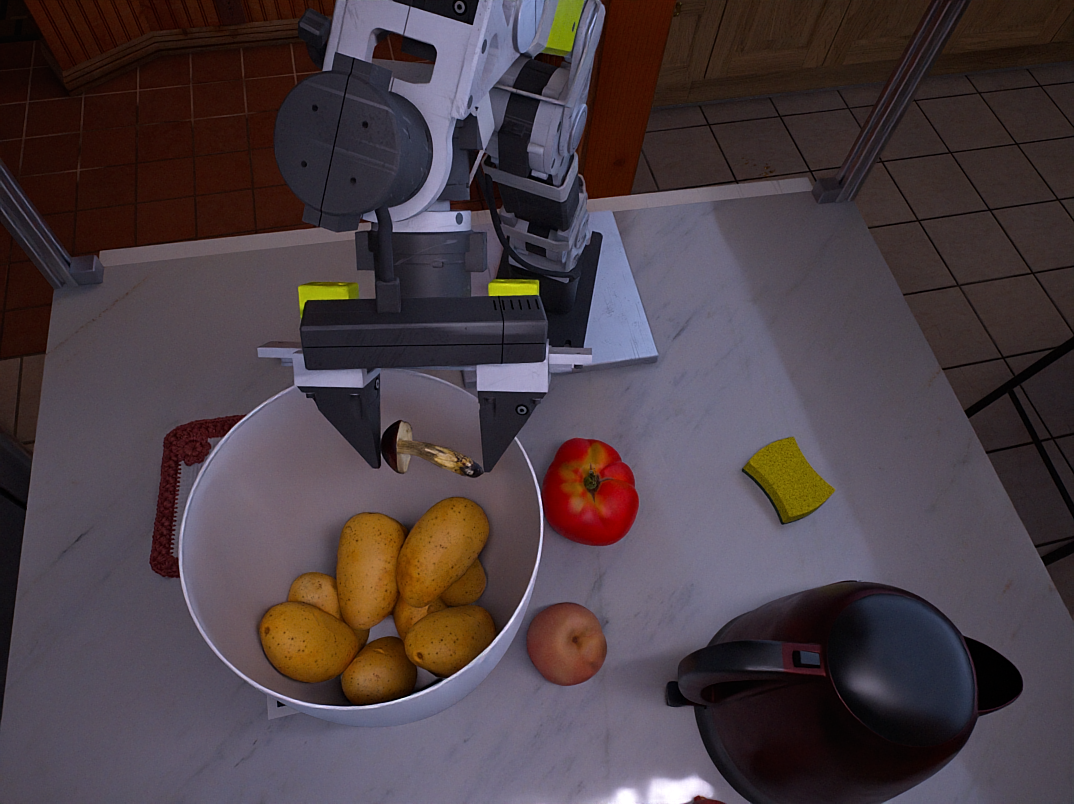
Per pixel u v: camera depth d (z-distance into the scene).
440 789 0.728
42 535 0.821
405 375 0.596
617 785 0.740
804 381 0.981
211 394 0.916
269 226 2.120
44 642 0.768
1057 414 1.989
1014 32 2.443
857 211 1.135
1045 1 2.361
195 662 0.769
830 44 2.309
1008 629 0.840
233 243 1.033
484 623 0.681
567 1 0.484
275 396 0.573
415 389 0.613
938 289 2.172
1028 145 2.495
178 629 0.783
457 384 0.946
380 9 0.367
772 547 0.869
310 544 0.748
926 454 0.941
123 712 0.742
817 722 0.582
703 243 1.084
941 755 0.558
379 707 0.474
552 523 0.826
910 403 0.976
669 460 0.914
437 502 0.772
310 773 0.727
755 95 2.505
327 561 0.783
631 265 1.056
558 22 0.481
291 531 0.711
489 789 0.731
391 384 0.610
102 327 0.952
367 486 0.747
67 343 0.938
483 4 0.354
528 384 0.449
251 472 0.611
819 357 1.001
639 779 0.743
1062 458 1.925
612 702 0.776
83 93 2.328
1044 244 2.282
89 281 0.976
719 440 0.931
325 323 0.377
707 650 0.605
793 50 2.297
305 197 0.349
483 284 1.000
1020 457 1.918
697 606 0.830
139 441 0.881
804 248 1.092
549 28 0.465
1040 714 0.798
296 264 1.019
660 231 1.090
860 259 1.089
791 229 1.108
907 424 0.960
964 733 0.562
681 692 0.687
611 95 1.480
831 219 1.123
